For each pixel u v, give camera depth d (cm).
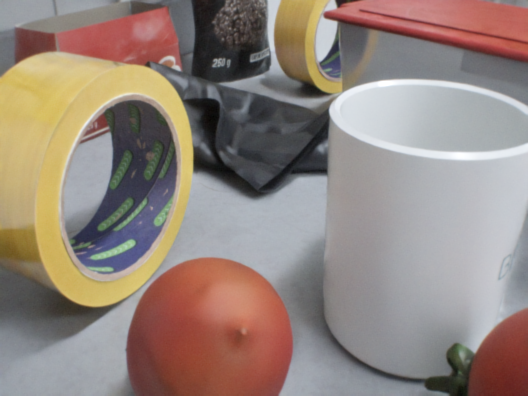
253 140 39.8
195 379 15.4
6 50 49.1
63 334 24.7
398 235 19.4
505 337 17.1
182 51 66.3
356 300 21.9
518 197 19.1
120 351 23.8
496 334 17.6
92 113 22.0
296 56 50.8
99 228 29.1
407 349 21.5
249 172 36.0
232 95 46.3
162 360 15.8
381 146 18.5
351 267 21.5
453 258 19.4
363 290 21.4
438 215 18.6
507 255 20.5
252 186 37.2
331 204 22.0
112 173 30.2
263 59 59.4
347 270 21.8
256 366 15.7
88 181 37.7
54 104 21.1
